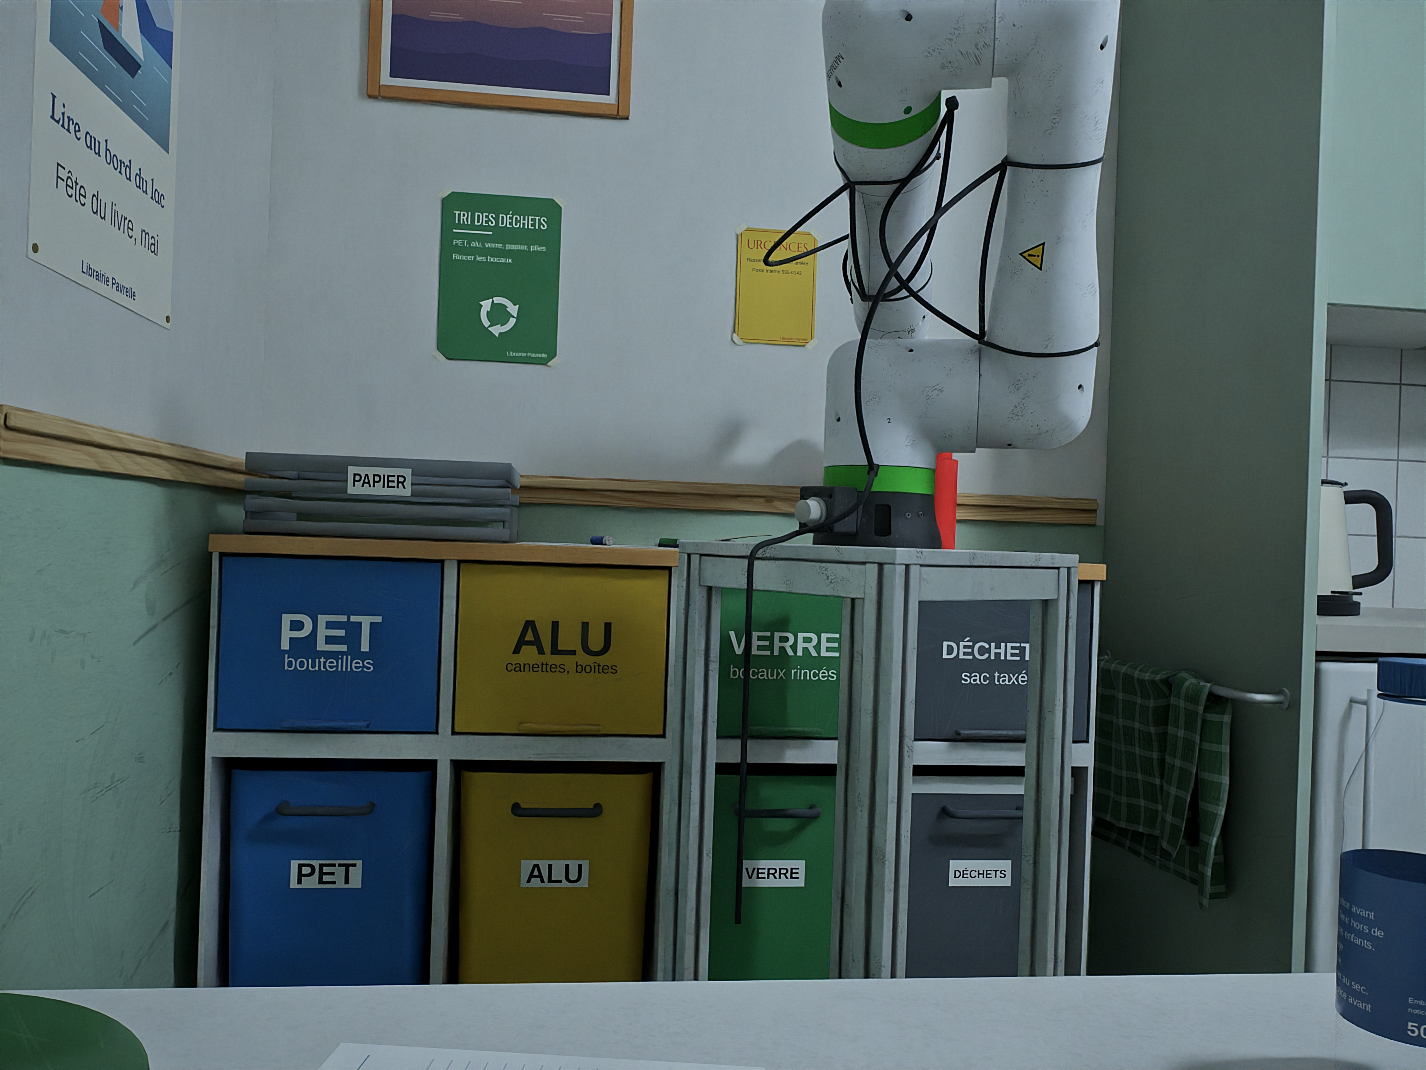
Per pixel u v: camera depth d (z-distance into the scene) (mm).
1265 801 1641
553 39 2028
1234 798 1717
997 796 1778
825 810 1745
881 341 1355
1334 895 1578
